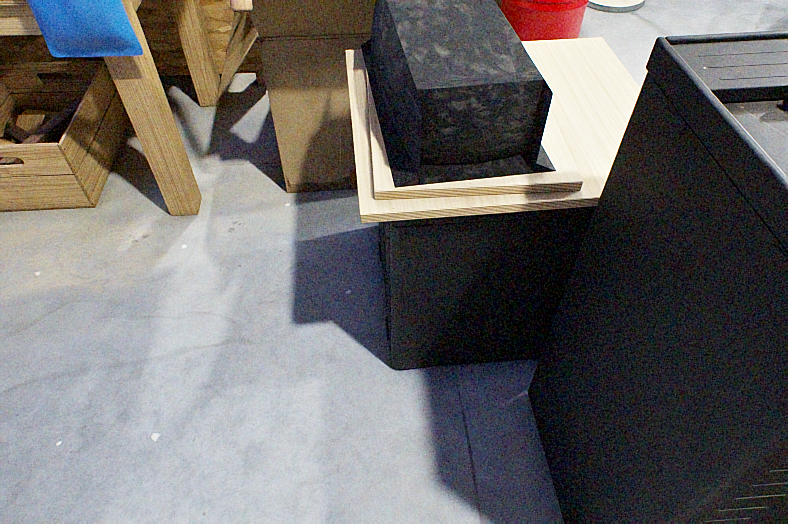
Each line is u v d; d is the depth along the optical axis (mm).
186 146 1642
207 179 1542
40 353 1159
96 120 1498
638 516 666
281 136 1368
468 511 953
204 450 1021
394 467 1003
